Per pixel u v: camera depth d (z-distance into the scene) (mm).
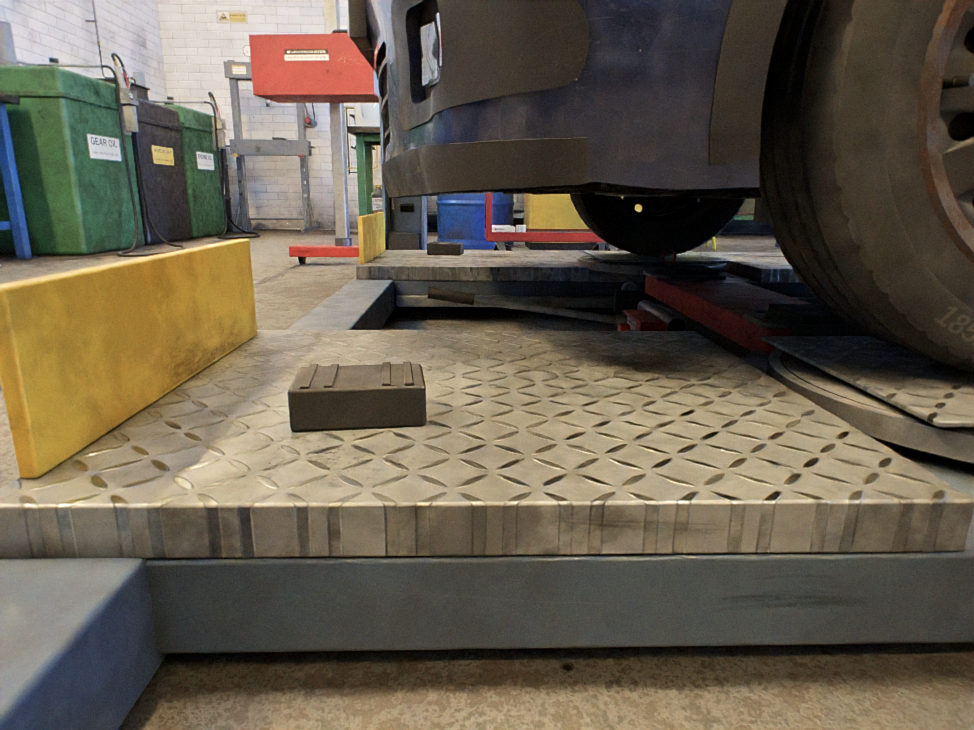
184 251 707
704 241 2080
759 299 1393
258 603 451
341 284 2655
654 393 684
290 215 6645
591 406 639
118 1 5435
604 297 1891
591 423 591
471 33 628
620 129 629
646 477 479
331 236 5652
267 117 6394
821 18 604
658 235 2065
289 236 5595
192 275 722
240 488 454
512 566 450
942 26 571
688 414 619
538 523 442
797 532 450
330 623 457
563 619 462
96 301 536
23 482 460
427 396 666
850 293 676
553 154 636
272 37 2832
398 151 944
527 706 470
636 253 2095
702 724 455
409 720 456
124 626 413
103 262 3387
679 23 585
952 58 603
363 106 4265
